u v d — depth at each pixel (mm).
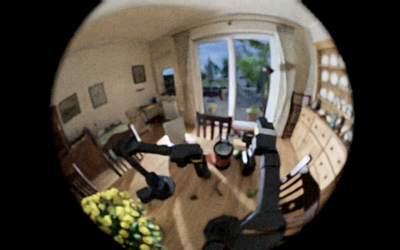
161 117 2911
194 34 1556
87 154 657
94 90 1004
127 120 2002
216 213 301
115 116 1650
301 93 1124
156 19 1036
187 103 2347
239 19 965
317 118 619
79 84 573
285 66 1035
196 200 389
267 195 89
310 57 630
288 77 1100
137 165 335
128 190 376
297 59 876
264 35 1080
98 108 1181
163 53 2130
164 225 213
